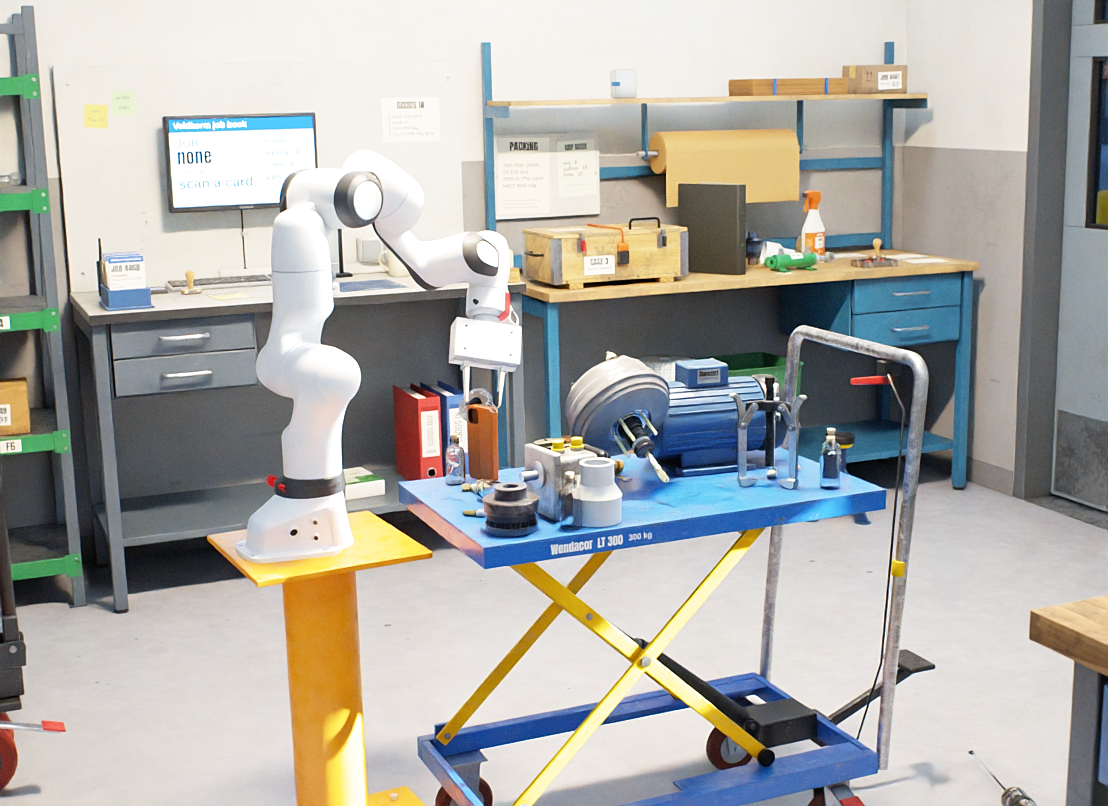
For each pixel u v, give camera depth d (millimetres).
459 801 2943
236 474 5261
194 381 4563
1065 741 3582
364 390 5395
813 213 5636
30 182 4767
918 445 2951
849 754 3050
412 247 3118
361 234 5253
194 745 3651
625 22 5542
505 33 5364
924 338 5637
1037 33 5348
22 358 4899
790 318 5883
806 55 5875
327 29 5106
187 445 5172
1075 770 1957
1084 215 5409
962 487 5840
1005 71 5523
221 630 4443
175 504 4993
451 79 5282
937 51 5875
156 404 5104
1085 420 5508
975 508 5583
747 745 2994
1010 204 5575
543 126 5487
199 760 3567
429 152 5298
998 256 5668
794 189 5688
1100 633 1860
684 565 4979
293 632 2889
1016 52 5458
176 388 4544
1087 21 5291
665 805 2863
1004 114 5554
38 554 4669
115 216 4906
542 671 4087
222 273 5054
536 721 3255
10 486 4957
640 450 2883
